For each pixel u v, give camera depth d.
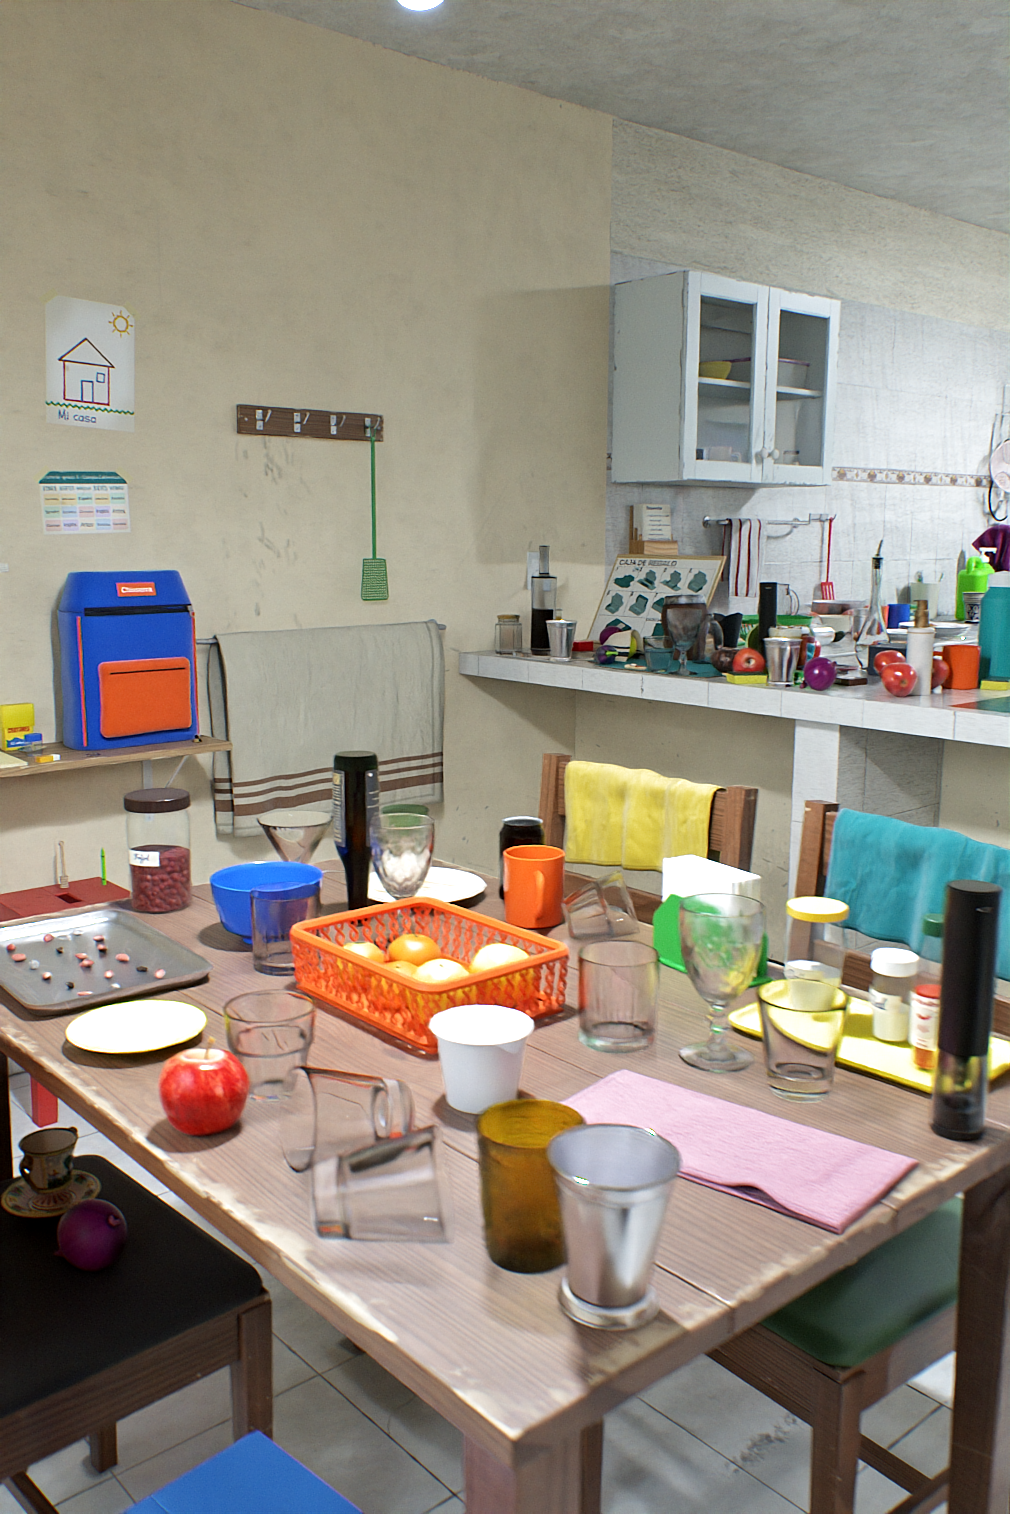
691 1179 1.049
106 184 2.914
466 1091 1.164
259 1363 1.435
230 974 1.533
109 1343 1.308
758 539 4.477
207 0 3.009
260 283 3.196
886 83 3.593
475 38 3.275
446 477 3.655
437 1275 0.916
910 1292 1.395
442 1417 1.876
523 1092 1.214
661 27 3.199
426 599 3.668
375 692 3.458
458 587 3.738
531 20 3.158
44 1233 1.500
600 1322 0.854
